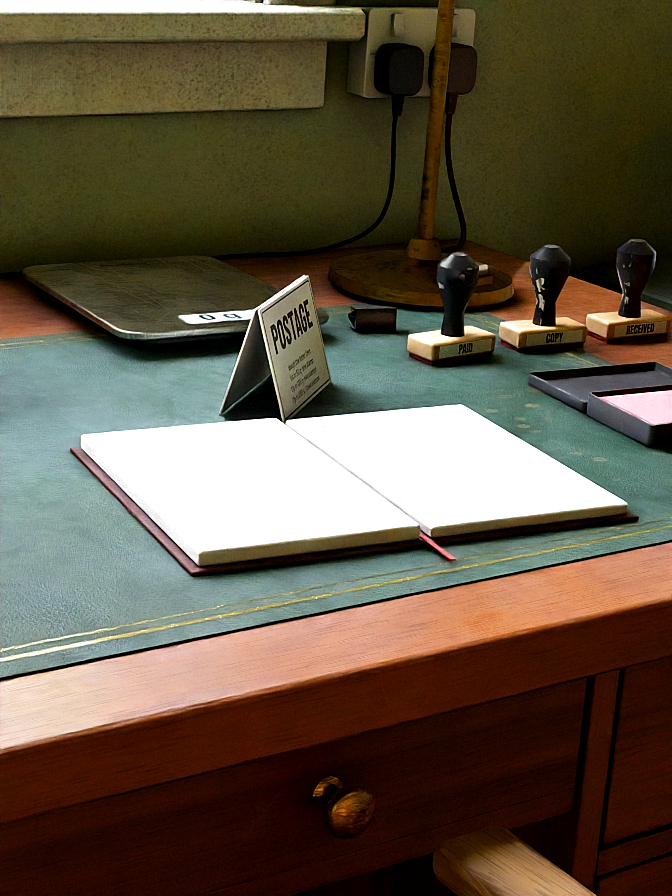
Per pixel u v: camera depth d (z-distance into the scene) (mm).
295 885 866
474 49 1611
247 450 1038
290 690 782
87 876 789
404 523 941
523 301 1477
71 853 781
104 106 1472
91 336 1293
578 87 1755
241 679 784
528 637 852
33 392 1157
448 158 1642
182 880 820
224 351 1276
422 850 906
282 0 1529
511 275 1566
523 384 1242
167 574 887
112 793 745
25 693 759
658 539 973
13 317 1334
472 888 787
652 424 1118
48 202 1486
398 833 886
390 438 1081
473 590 894
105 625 826
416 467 1033
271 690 778
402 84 1578
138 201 1531
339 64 1598
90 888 792
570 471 1043
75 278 1384
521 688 859
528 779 926
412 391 1210
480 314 1422
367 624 847
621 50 1770
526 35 1701
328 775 848
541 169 1761
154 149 1525
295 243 1631
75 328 1315
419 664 818
